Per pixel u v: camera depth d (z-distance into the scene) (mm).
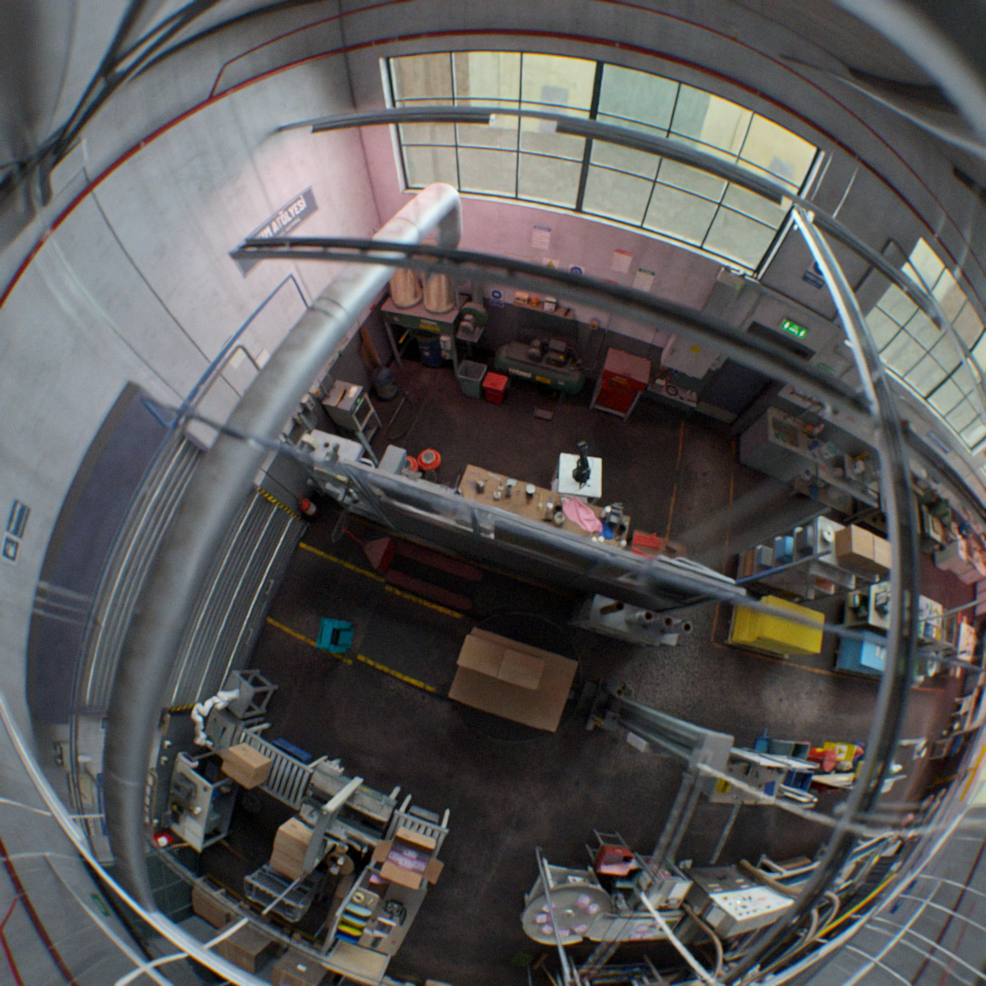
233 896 2645
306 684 4061
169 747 2713
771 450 4497
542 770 3711
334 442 3464
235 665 3852
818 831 2867
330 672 4129
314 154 2485
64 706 1309
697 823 3307
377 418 5130
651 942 2497
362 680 4105
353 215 3480
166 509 2534
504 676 3311
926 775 2384
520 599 4474
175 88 704
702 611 4357
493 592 4508
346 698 4017
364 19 1351
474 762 3757
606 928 2230
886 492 1061
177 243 1772
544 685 3582
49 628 1290
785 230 2390
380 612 4406
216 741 3192
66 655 1431
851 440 4110
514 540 3423
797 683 3900
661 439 5289
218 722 3282
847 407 1168
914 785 2452
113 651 2075
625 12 996
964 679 3069
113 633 2080
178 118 967
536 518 3927
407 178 3432
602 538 3613
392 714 3961
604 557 1164
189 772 2812
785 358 1290
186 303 2111
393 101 2495
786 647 3538
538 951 2610
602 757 3745
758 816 3219
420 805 3546
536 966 2404
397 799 3567
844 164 1334
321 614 4393
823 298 2730
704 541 4704
